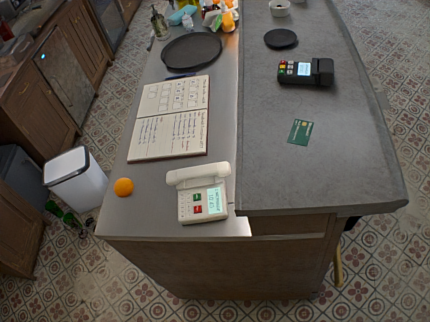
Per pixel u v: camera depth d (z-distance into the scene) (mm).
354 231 1714
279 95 916
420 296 1382
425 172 1804
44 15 2148
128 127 1266
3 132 1949
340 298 1516
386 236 1645
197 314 1633
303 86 919
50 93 2201
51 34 2206
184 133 1157
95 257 1961
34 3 2249
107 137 2592
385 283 1492
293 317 1518
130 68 3129
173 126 1190
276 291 1426
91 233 2075
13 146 1997
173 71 1425
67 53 2434
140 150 1154
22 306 1824
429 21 2765
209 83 1314
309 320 1488
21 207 1888
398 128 2050
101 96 2956
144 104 1302
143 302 1728
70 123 2505
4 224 1716
